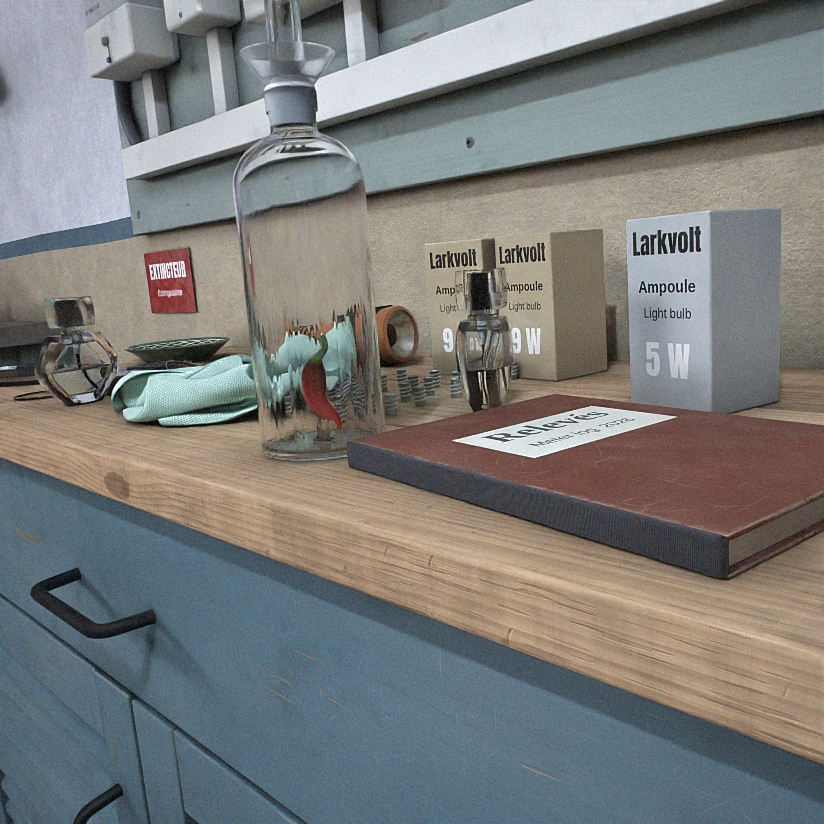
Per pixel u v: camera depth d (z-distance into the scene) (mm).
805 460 298
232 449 458
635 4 584
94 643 584
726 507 252
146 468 436
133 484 452
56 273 1596
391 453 362
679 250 443
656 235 456
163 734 519
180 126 1122
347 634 346
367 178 866
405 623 316
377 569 303
